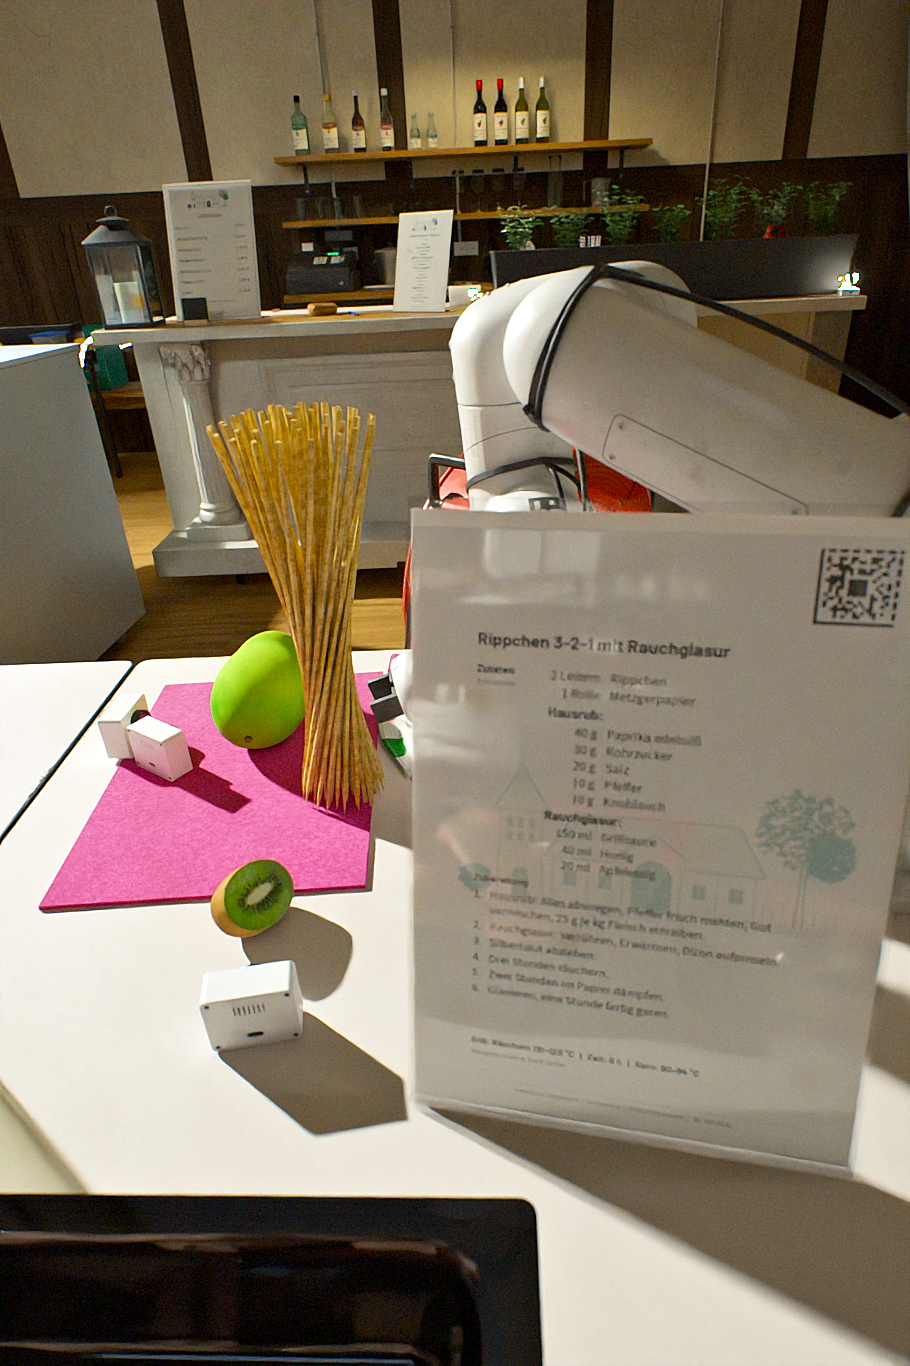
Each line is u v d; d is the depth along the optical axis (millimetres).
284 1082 427
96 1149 399
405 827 608
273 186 4490
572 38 4175
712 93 4291
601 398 401
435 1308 306
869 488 362
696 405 381
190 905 546
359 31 4157
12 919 541
